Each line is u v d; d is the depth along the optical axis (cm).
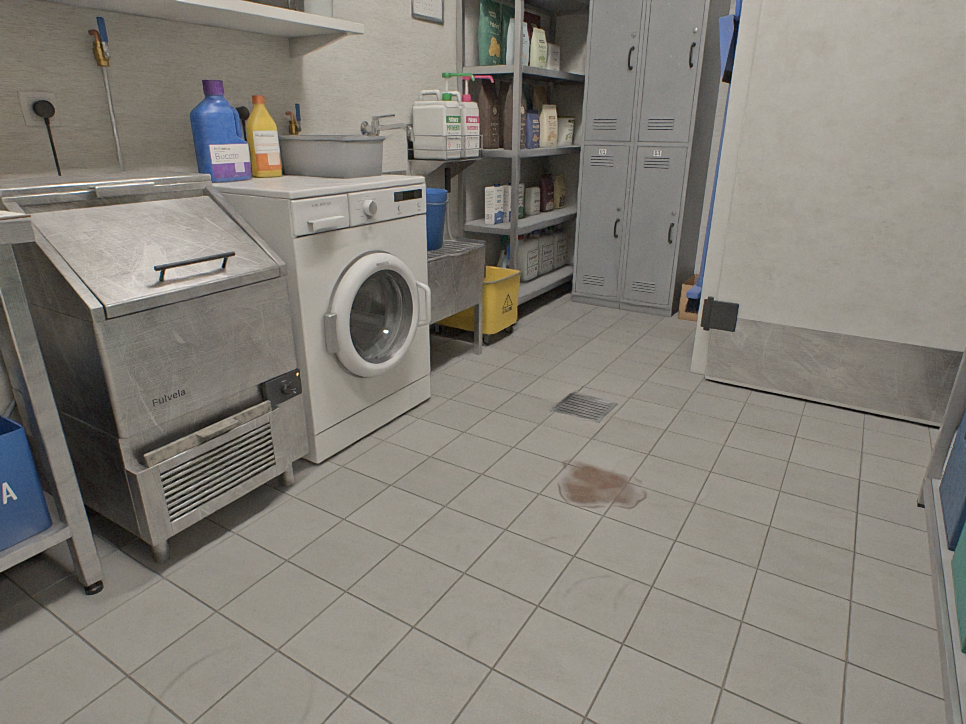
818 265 219.9
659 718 110.5
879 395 222.1
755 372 243.4
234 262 149.9
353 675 119.0
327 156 197.7
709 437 210.3
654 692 115.6
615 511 169.8
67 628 129.8
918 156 195.1
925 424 220.0
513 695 114.9
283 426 169.3
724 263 237.0
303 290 170.6
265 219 167.7
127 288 128.0
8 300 113.2
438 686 116.7
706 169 343.1
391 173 270.2
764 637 128.1
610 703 113.4
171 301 134.1
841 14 194.5
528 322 332.3
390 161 270.1
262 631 129.2
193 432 147.5
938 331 206.6
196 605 136.1
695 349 261.4
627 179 329.3
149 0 148.8
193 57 185.8
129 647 125.2
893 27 188.7
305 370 178.8
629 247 340.3
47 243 125.4
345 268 184.2
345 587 141.6
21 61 149.7
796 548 155.2
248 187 168.9
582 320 336.0
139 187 147.0
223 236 154.8
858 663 122.0
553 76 308.7
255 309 153.9
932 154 193.1
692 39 292.0
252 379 157.4
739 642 126.9
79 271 125.1
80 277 124.3
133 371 130.1
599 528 162.6
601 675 119.2
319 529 161.8
